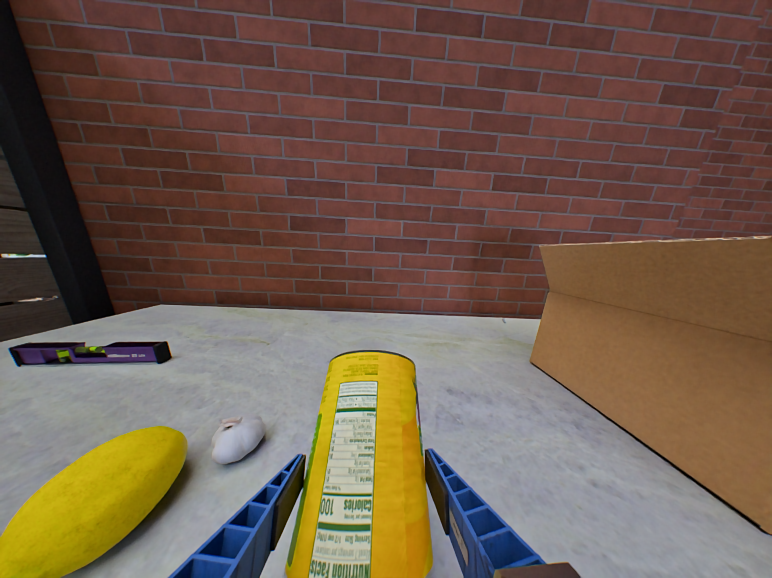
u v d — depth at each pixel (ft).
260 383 1.089
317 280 2.490
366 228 2.346
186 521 0.537
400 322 2.147
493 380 1.219
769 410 0.567
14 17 1.761
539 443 0.817
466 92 2.029
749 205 3.845
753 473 0.588
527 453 0.772
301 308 2.581
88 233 2.250
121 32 1.812
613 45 1.970
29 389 0.966
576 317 1.116
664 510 0.614
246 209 2.244
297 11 1.818
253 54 1.888
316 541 0.262
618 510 0.608
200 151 2.080
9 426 0.776
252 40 1.861
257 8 1.803
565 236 2.458
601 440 0.845
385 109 2.042
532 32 1.920
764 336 0.574
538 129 2.140
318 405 0.957
